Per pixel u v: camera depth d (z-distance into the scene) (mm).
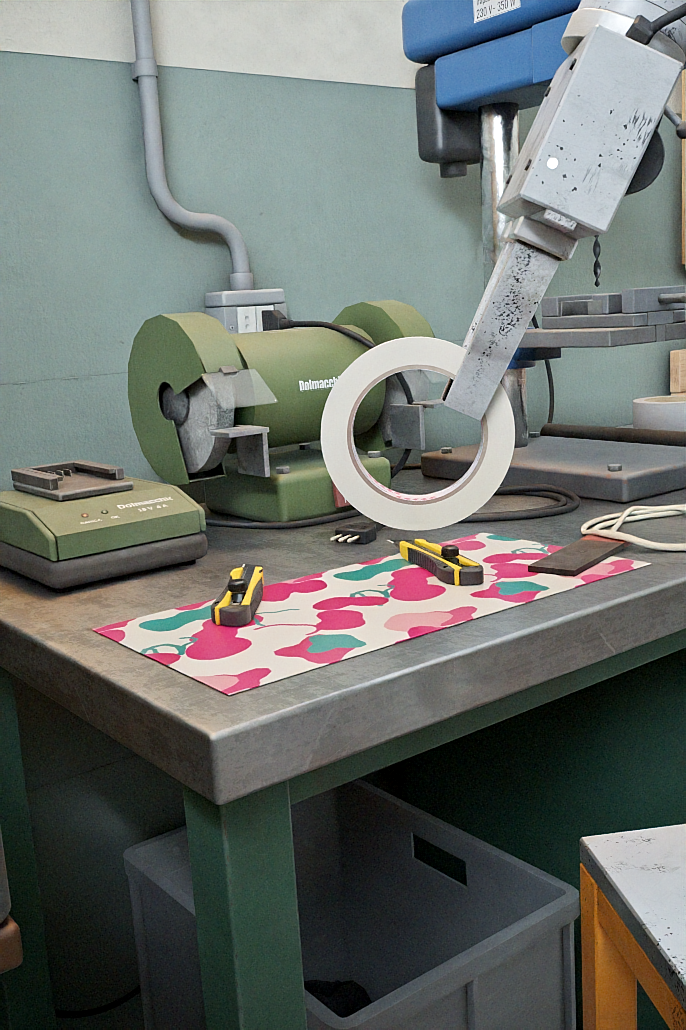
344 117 1335
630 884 585
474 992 942
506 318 584
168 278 1214
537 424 1617
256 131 1261
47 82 1104
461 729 769
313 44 1294
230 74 1231
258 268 1285
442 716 670
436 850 1435
